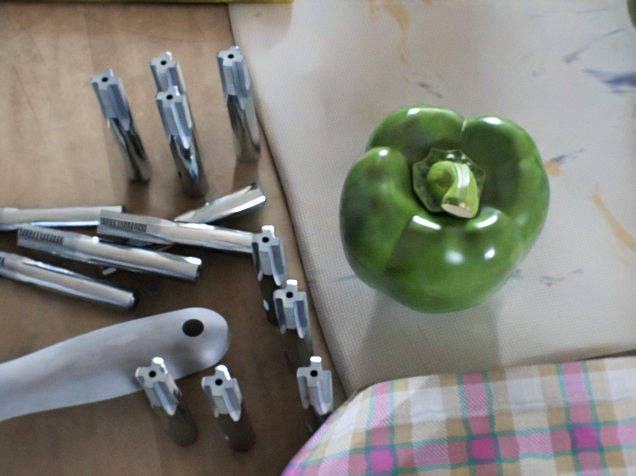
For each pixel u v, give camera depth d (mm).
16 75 545
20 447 464
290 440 466
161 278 498
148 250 482
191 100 540
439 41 555
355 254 441
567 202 516
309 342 448
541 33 557
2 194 517
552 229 509
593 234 508
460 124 443
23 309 491
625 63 550
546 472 459
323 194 516
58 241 481
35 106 538
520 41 555
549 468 459
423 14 562
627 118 536
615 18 562
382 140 439
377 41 555
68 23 559
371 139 448
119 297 481
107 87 449
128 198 516
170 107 444
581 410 470
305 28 557
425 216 424
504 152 434
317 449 440
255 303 493
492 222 421
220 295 495
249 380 478
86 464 461
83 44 554
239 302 494
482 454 462
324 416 426
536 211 429
